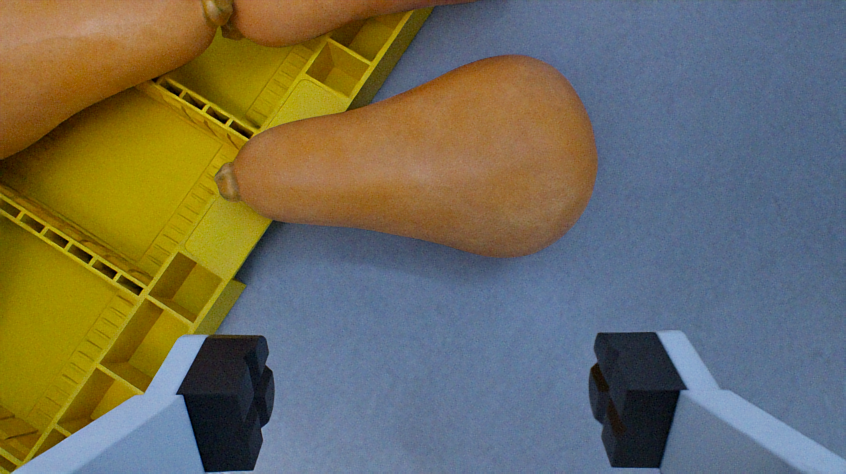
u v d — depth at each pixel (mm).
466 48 245
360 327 221
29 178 226
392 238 228
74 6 173
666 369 93
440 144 173
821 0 255
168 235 224
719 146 240
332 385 217
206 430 93
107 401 210
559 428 216
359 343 220
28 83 176
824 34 252
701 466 89
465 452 214
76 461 77
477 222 177
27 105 181
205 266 200
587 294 226
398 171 175
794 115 244
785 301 229
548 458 214
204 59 238
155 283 199
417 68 242
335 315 222
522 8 249
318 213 183
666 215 234
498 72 177
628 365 94
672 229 233
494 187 170
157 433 86
